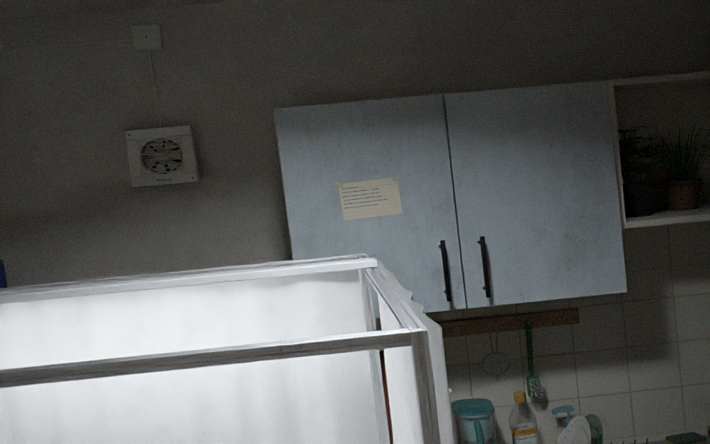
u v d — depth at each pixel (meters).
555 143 2.138
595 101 2.138
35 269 2.371
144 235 2.388
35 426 1.771
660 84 2.308
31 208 2.357
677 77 2.171
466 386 2.490
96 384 1.767
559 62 2.447
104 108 2.353
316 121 2.085
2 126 2.334
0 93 2.327
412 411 1.372
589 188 2.154
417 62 2.414
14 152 2.342
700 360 2.543
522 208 2.143
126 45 2.345
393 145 2.105
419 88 2.420
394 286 1.456
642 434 2.546
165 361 0.983
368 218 2.113
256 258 2.419
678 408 2.549
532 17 2.431
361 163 2.102
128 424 1.779
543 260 2.158
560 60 2.447
